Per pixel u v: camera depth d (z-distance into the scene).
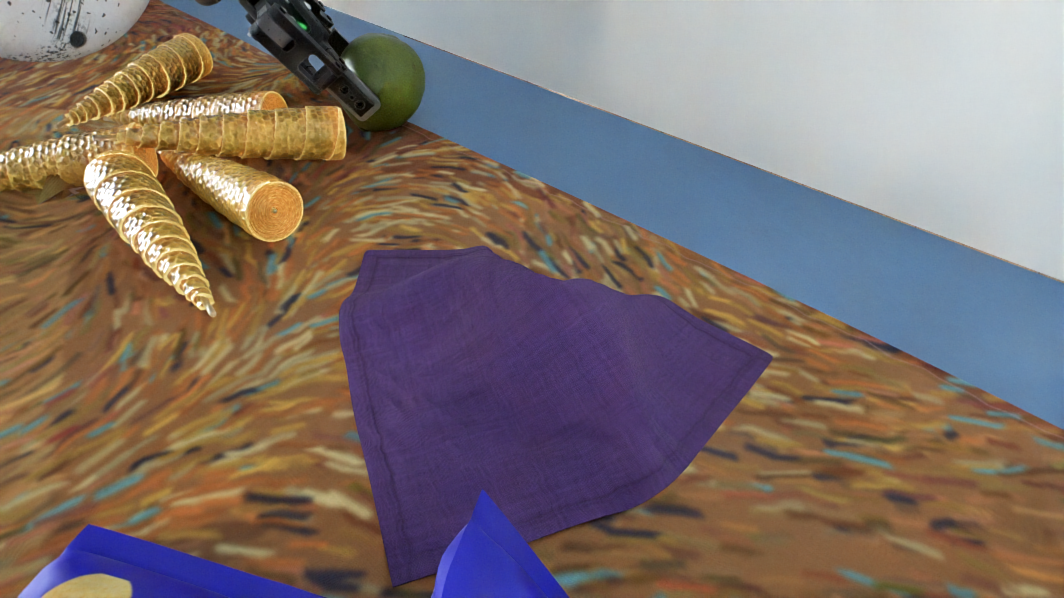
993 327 0.370
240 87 0.601
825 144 0.465
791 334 0.360
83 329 0.348
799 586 0.249
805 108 0.463
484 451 0.291
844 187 0.471
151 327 0.351
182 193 0.456
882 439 0.305
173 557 0.187
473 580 0.137
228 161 0.427
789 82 0.462
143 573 0.175
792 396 0.324
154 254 0.365
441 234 0.426
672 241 0.428
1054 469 0.295
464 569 0.138
